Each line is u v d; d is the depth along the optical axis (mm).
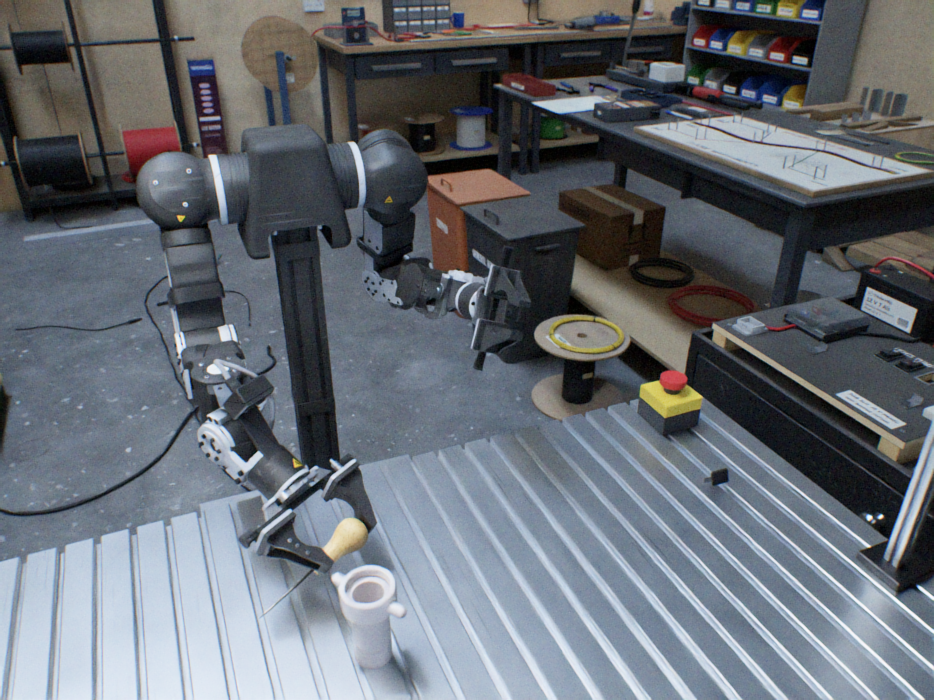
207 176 1025
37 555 936
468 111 5107
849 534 972
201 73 4507
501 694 779
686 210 4584
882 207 2100
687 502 1021
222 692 768
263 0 4787
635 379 2865
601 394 2757
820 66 4300
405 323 3276
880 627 846
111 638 827
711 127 2507
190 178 1015
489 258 2850
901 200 2120
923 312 1358
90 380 2866
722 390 1337
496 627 839
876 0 4205
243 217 1070
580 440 1156
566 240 2782
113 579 902
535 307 2872
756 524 983
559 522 987
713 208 4616
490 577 903
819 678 781
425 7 4876
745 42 4733
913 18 4032
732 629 836
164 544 953
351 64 4456
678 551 941
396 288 1216
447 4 4929
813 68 4286
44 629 837
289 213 1069
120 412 2675
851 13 4221
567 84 3232
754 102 2805
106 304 3447
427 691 768
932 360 1248
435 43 4563
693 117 2730
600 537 973
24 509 2228
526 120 5078
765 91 4686
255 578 903
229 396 834
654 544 951
